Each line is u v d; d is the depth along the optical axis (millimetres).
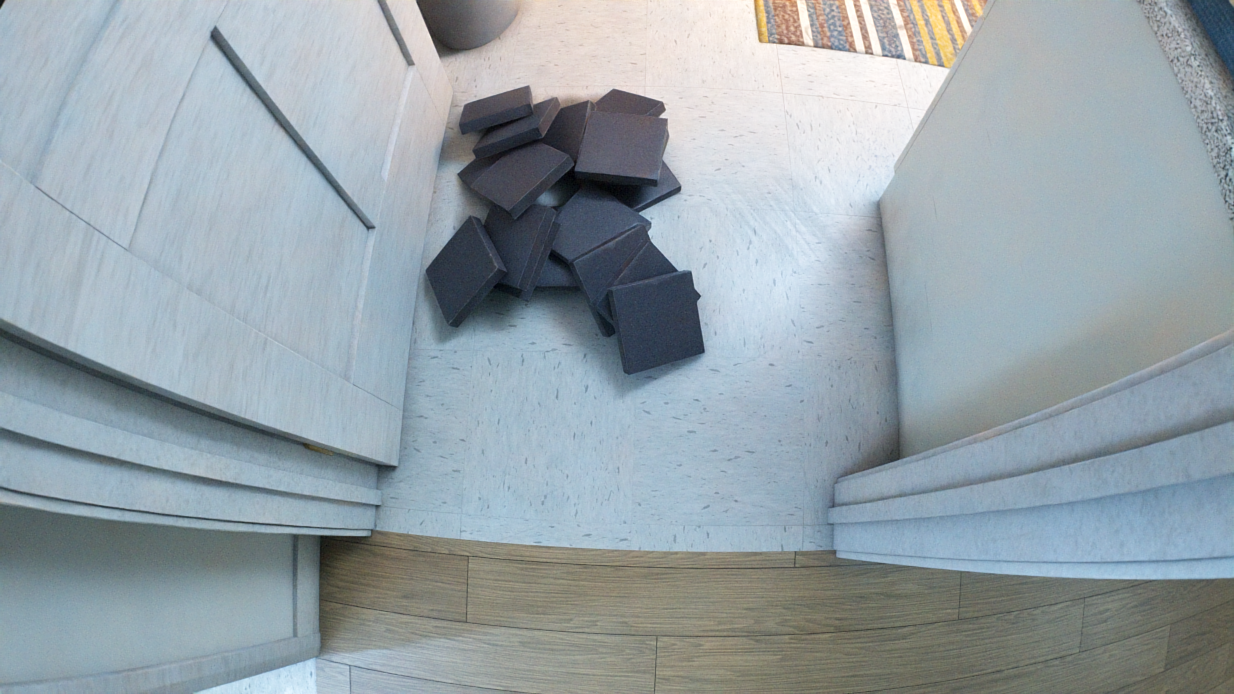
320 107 787
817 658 1057
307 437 818
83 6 314
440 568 1123
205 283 592
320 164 822
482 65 1397
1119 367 498
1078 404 418
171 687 617
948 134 901
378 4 936
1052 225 623
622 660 1072
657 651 1074
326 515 950
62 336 362
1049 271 637
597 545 1127
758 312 1222
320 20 758
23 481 337
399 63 1074
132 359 459
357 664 1077
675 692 1053
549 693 1060
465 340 1229
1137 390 333
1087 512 383
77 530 507
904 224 1131
